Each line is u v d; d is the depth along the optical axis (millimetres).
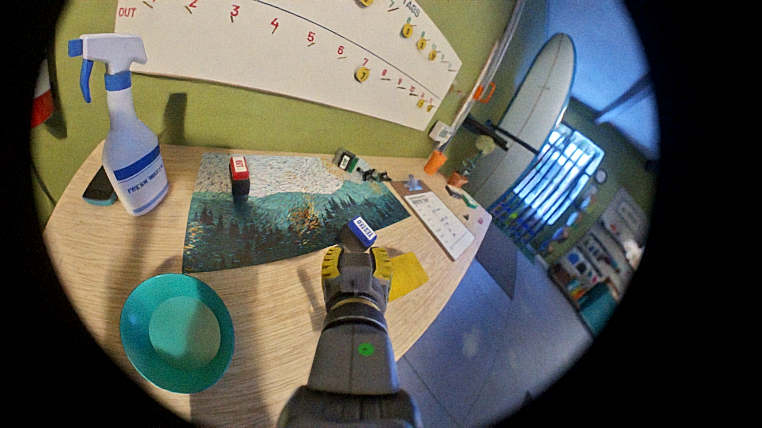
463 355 542
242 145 389
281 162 415
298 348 120
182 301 102
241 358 85
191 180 249
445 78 598
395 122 608
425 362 523
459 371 433
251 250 207
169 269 123
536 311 820
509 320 776
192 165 276
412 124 672
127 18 105
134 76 172
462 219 522
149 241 130
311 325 151
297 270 212
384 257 166
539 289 1153
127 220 125
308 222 297
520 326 687
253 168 354
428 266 298
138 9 111
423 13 378
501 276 1319
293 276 202
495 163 1348
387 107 540
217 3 189
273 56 296
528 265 1623
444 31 466
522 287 1184
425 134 811
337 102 437
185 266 139
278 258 216
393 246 321
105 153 88
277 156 429
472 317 837
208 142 337
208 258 165
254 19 238
